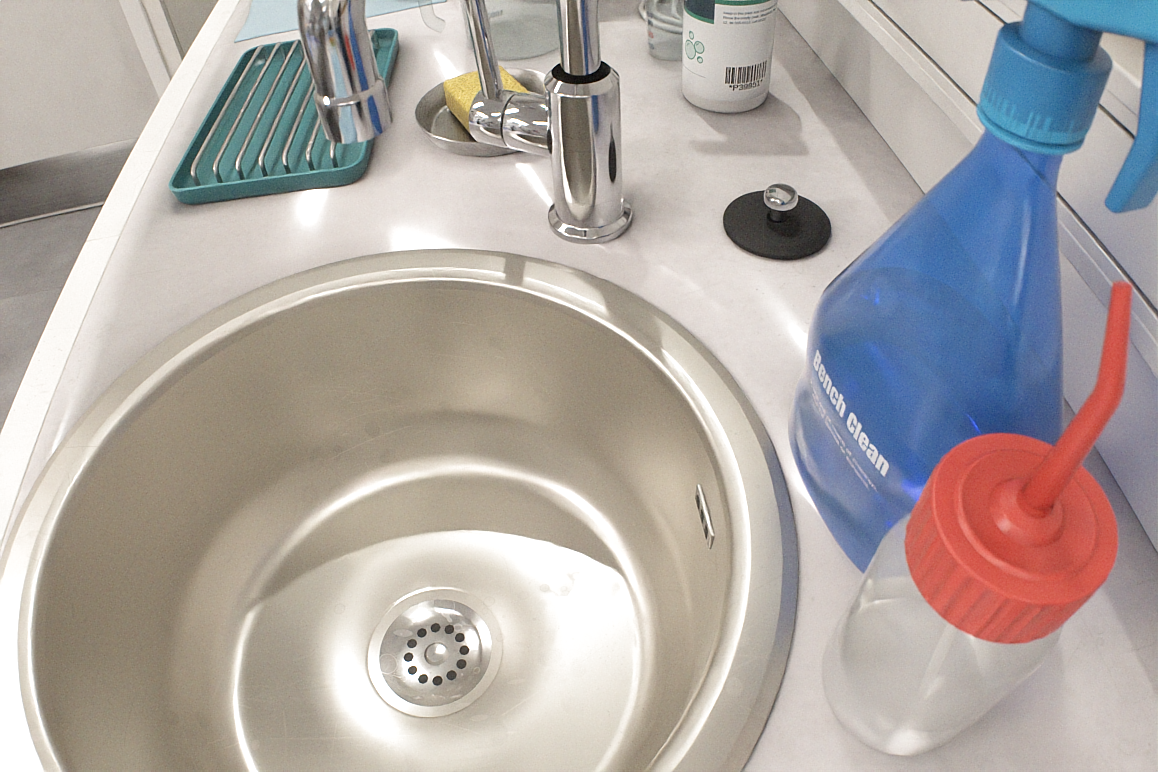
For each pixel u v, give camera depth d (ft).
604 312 1.412
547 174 1.725
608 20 2.274
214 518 1.566
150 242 1.651
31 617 1.043
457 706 1.462
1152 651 0.938
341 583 1.641
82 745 0.984
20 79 5.981
